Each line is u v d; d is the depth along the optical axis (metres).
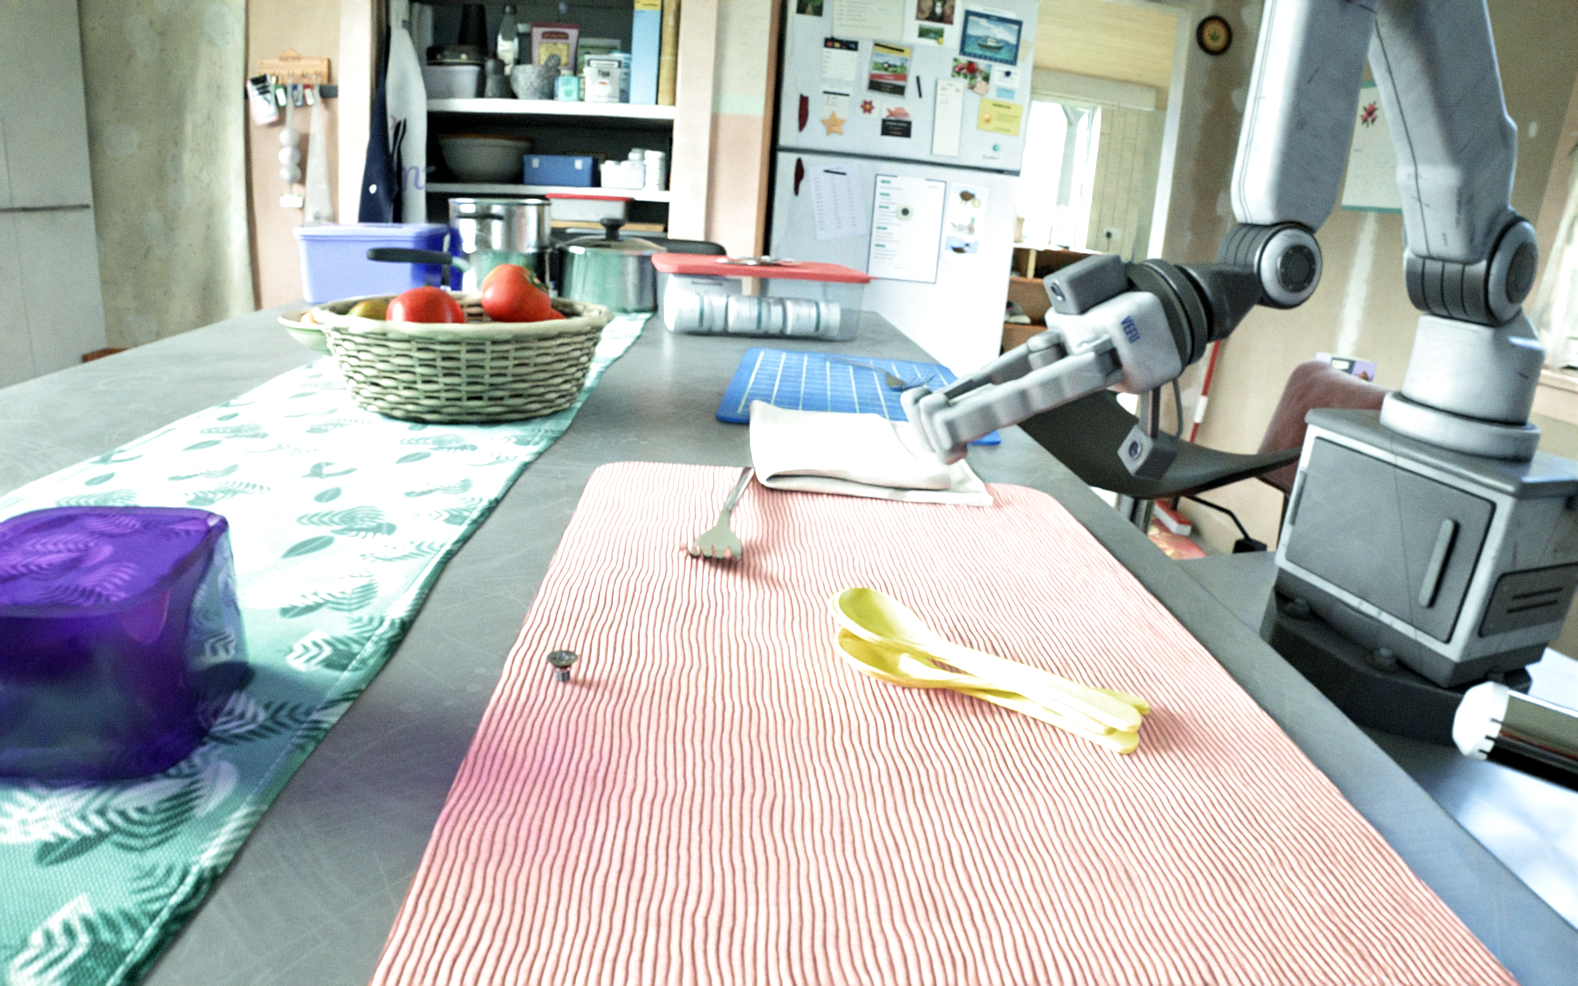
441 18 2.672
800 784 0.284
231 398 0.711
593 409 0.746
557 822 0.257
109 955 0.188
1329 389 1.590
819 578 0.442
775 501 0.547
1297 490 0.702
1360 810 0.280
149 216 2.101
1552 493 0.529
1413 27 0.439
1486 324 0.561
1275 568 0.929
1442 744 0.588
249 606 0.368
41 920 0.194
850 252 2.526
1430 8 0.431
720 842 0.255
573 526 0.484
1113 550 0.516
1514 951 0.215
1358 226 2.416
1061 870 0.249
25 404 0.657
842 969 0.211
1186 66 2.981
